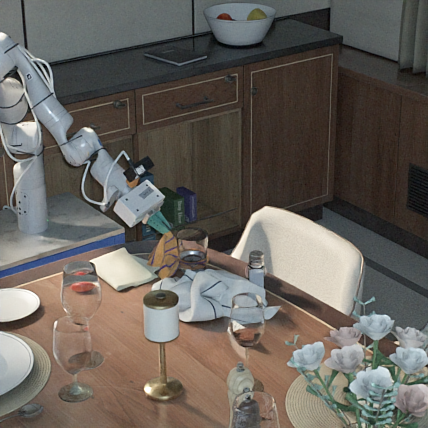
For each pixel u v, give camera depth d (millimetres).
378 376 1600
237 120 4337
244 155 4381
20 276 2775
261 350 2439
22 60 2781
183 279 2661
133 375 2351
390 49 4630
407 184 4440
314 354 1665
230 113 4366
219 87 4191
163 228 2786
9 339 2452
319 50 4437
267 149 4444
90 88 3862
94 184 4402
